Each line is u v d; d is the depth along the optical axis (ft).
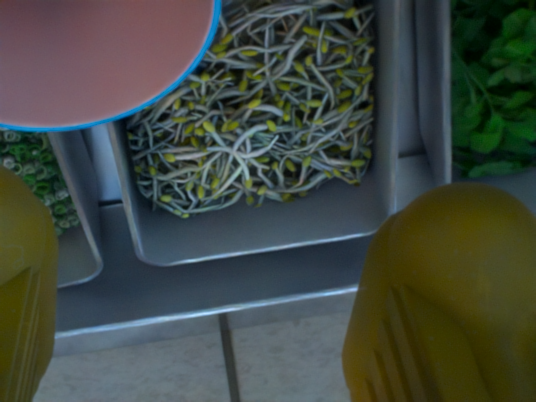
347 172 1.892
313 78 1.739
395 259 0.478
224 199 1.964
